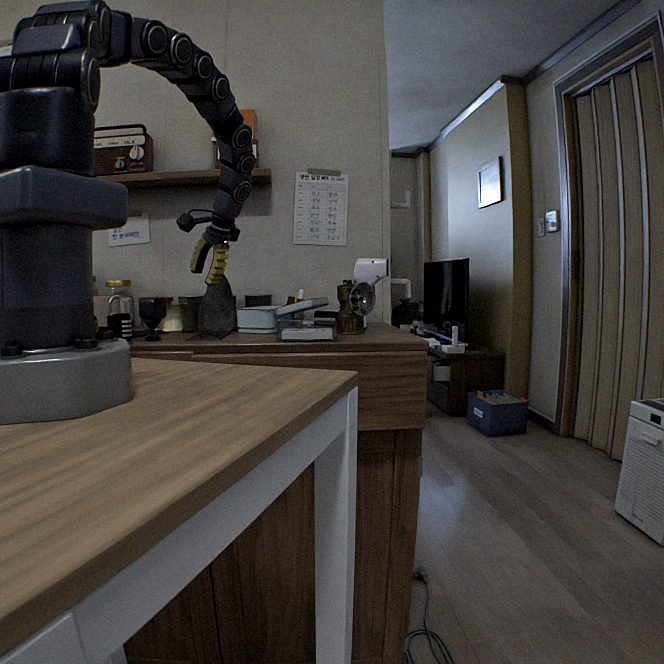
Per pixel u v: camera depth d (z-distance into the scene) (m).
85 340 0.355
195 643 0.893
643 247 2.058
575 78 2.300
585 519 1.693
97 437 0.294
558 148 2.597
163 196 1.164
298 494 0.865
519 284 3.072
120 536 0.176
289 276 1.209
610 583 1.257
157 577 0.200
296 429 0.358
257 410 0.369
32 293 0.334
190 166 1.159
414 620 1.208
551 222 2.717
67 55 0.333
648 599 1.138
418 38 2.453
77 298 0.364
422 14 2.172
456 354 3.171
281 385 0.458
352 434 0.516
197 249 0.947
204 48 1.122
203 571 0.867
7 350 0.316
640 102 1.876
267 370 0.534
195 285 1.196
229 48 1.127
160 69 0.611
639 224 2.067
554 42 2.299
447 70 2.879
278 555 0.878
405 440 0.860
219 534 0.255
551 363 2.849
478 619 1.186
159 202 1.165
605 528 1.601
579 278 2.576
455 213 4.118
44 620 0.133
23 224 0.325
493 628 1.139
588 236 2.500
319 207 1.191
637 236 2.085
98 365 0.352
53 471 0.233
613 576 1.291
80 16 0.349
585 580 1.298
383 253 1.215
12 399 0.309
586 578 1.307
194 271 0.960
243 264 1.198
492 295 3.408
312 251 1.205
